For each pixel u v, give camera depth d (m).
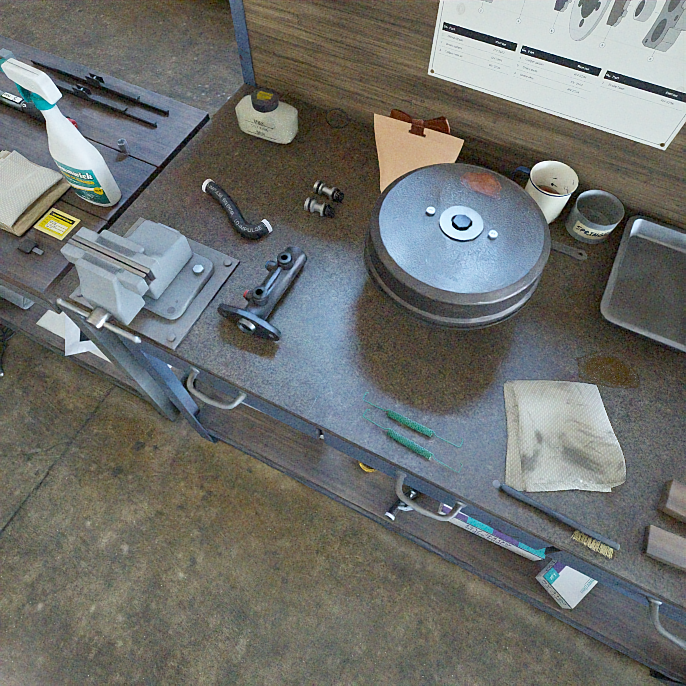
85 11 2.770
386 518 1.412
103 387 1.760
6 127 1.115
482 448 0.749
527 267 0.698
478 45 0.824
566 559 0.829
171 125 1.120
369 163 1.014
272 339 0.816
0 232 0.981
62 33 2.679
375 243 0.724
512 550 1.365
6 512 1.568
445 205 0.749
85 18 2.741
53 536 1.537
